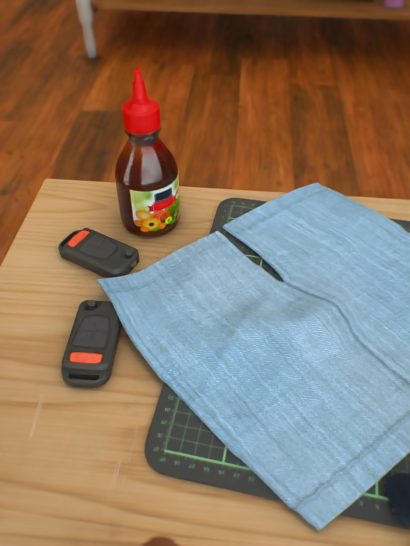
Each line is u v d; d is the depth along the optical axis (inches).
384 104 72.81
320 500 12.31
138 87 15.80
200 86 76.55
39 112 71.03
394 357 15.22
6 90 75.55
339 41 88.33
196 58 83.41
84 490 12.73
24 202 57.04
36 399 14.50
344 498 12.36
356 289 17.09
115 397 14.55
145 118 16.16
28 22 94.12
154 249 18.83
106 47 86.39
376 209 20.49
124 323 15.74
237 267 17.75
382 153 64.04
